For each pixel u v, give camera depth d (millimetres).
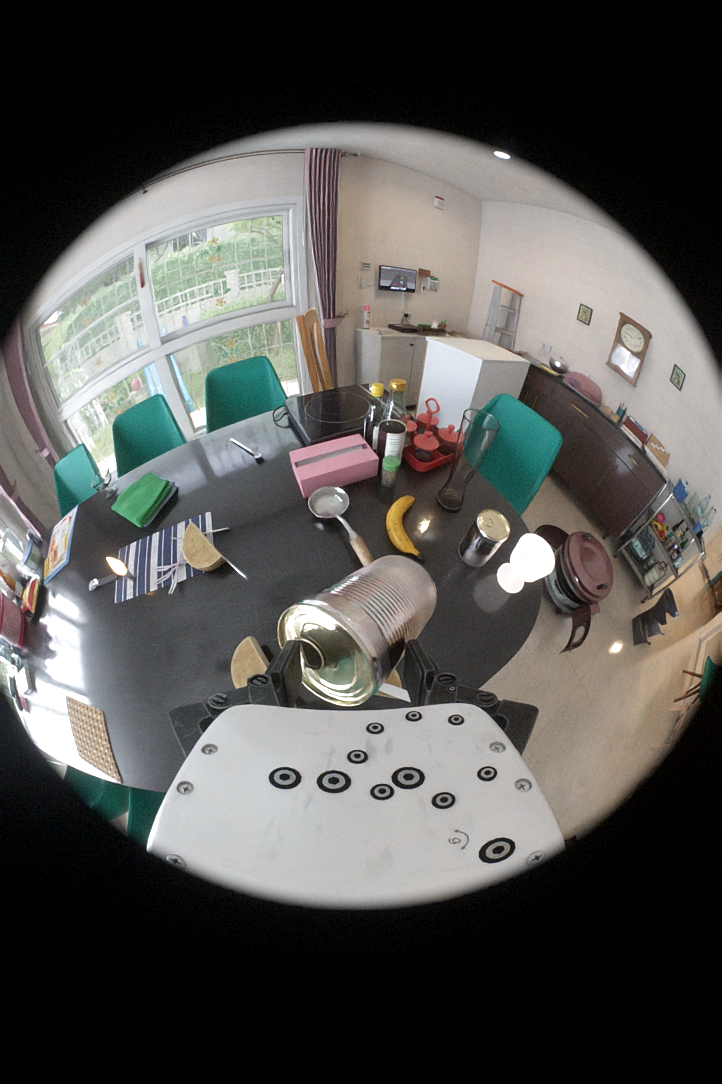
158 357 1154
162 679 316
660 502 905
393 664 125
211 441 768
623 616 962
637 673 637
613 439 1047
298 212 729
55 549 436
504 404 870
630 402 943
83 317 467
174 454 735
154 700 282
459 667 367
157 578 450
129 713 241
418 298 1714
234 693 85
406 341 1662
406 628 143
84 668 259
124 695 264
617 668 743
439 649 391
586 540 1024
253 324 1417
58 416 785
